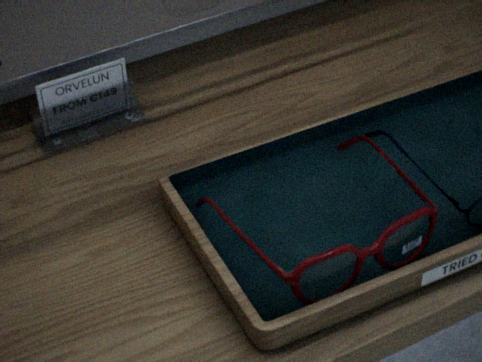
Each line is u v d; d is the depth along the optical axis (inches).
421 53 36.78
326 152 32.05
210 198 30.51
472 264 27.85
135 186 31.43
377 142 32.36
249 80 35.77
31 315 27.30
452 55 36.61
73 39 32.74
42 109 32.60
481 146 32.02
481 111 33.48
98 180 31.72
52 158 32.68
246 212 29.95
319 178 31.06
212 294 27.70
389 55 36.74
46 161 32.57
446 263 27.19
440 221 29.34
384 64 36.29
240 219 29.72
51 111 32.84
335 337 26.33
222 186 30.93
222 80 35.83
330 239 28.92
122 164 32.31
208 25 37.81
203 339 26.44
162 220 30.15
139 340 26.48
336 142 32.43
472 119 33.15
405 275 26.58
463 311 27.75
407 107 33.37
